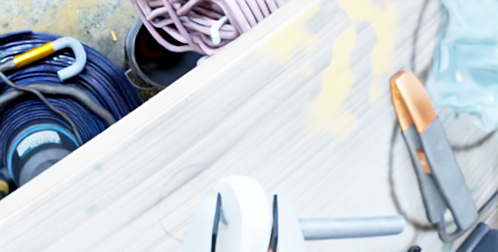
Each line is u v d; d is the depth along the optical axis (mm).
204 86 389
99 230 379
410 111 410
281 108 405
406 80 414
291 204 236
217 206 240
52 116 1257
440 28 439
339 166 422
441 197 441
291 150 410
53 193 370
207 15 827
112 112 1291
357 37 417
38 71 1249
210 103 391
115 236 382
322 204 421
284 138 407
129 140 379
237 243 227
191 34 916
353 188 427
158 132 384
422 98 411
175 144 387
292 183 412
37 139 1115
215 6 817
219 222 246
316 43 408
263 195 234
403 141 437
